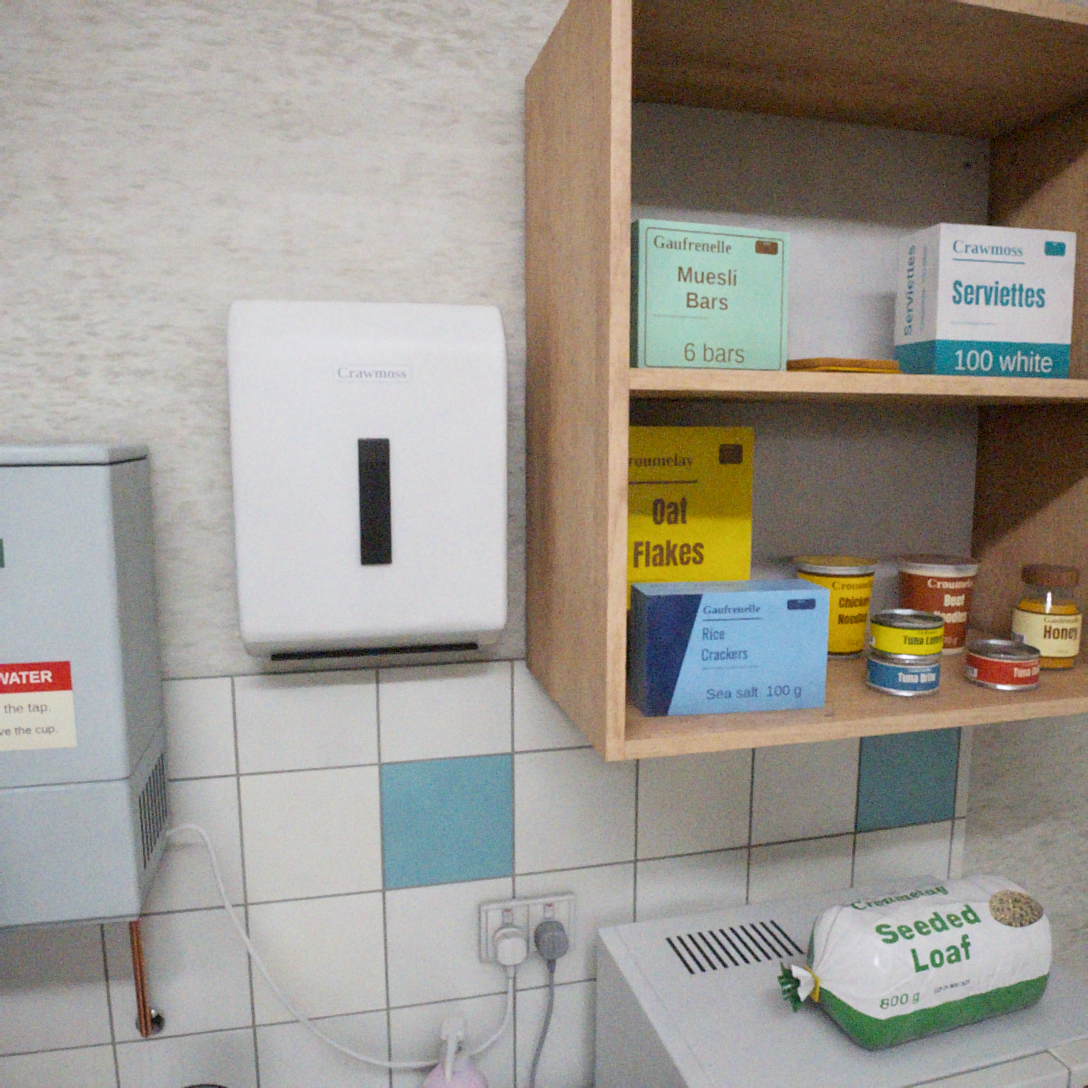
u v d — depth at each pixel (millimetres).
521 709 1013
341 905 991
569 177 769
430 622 867
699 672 781
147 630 850
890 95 920
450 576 865
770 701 795
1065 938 1267
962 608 972
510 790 1022
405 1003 1025
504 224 949
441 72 914
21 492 703
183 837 941
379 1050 1025
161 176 864
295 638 843
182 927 952
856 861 1148
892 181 1032
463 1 910
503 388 852
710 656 781
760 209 998
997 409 1067
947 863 1185
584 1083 1095
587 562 752
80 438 877
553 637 876
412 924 1015
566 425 805
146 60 847
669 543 898
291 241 901
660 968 925
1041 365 906
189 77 858
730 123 977
